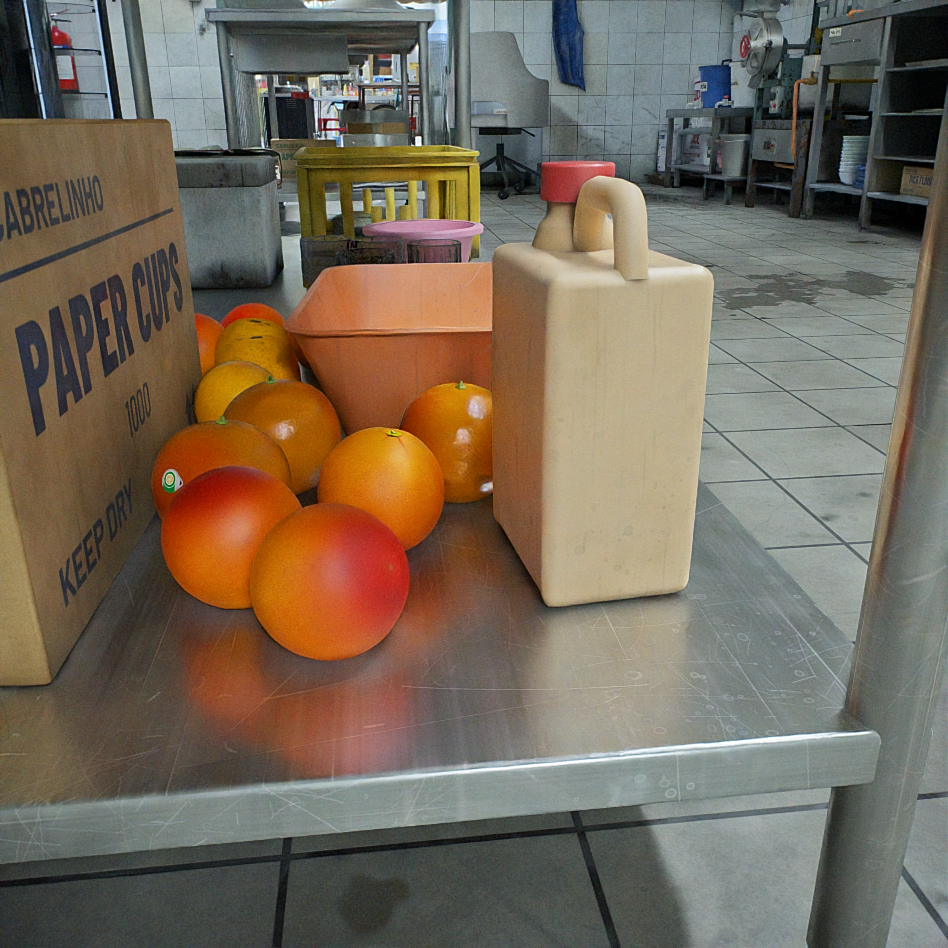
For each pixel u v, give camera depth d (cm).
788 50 558.2
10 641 43.3
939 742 70.8
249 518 47.4
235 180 142.7
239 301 138.7
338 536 43.1
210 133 623.4
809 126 417.4
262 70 381.7
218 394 72.5
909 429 36.2
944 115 33.0
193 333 76.6
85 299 50.7
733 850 60.6
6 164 41.5
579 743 40.1
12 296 41.5
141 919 55.8
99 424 52.2
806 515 111.1
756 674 44.9
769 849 60.7
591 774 39.5
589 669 45.5
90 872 59.4
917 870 58.9
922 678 39.2
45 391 44.7
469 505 64.8
